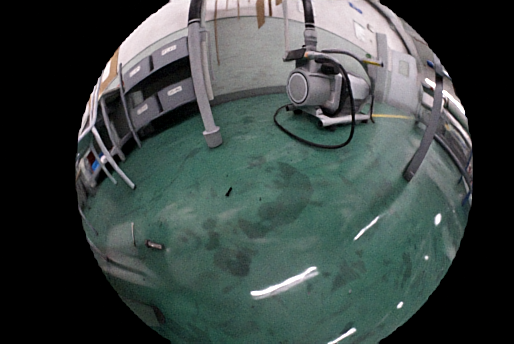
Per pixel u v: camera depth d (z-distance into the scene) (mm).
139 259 128
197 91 324
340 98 500
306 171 359
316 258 188
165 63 419
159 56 341
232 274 169
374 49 1148
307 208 271
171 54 402
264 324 93
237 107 991
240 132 576
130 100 529
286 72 1298
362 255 172
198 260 181
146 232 199
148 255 151
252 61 1063
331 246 201
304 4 159
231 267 180
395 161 377
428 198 207
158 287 97
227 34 698
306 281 157
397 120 954
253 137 527
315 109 550
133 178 378
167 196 303
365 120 664
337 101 510
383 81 1605
